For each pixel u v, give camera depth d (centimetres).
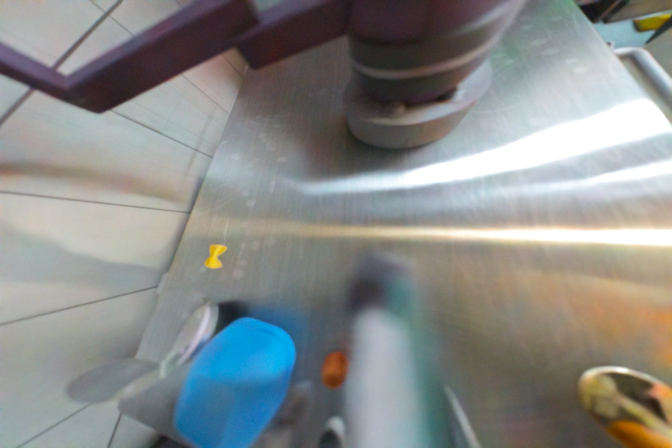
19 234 16.2
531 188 14.6
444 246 14.7
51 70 11.8
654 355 10.0
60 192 18.3
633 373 9.9
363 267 5.1
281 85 29.7
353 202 18.4
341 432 11.9
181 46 11.6
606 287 11.5
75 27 19.3
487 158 16.4
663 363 9.8
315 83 27.5
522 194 14.6
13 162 16.0
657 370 9.8
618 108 15.0
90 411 20.2
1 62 10.2
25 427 16.5
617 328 10.7
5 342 15.6
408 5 8.6
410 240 15.6
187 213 30.8
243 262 19.3
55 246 18.1
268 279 17.8
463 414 11.1
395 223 16.5
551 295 12.0
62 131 18.5
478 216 14.9
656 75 16.7
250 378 11.5
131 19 23.8
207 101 34.5
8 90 15.8
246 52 12.6
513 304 12.3
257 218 21.0
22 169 16.4
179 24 10.6
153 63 12.1
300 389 9.7
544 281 12.3
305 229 18.8
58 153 18.2
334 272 16.3
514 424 10.4
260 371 11.9
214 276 19.6
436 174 17.1
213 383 11.6
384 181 18.3
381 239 16.3
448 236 14.9
